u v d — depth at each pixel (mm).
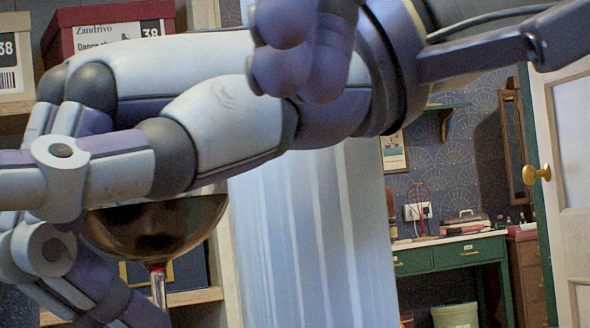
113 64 418
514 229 7438
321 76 333
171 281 2058
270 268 547
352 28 341
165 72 421
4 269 418
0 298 547
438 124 7815
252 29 302
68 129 410
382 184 568
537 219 5072
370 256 550
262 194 548
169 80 421
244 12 573
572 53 426
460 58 460
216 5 2498
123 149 397
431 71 470
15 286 560
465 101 7886
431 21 483
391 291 561
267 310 549
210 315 2174
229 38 443
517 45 443
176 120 414
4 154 380
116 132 403
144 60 421
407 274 7218
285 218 543
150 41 431
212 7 2483
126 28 2081
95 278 412
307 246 541
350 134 480
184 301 2058
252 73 320
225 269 2080
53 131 414
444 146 7816
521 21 499
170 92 420
